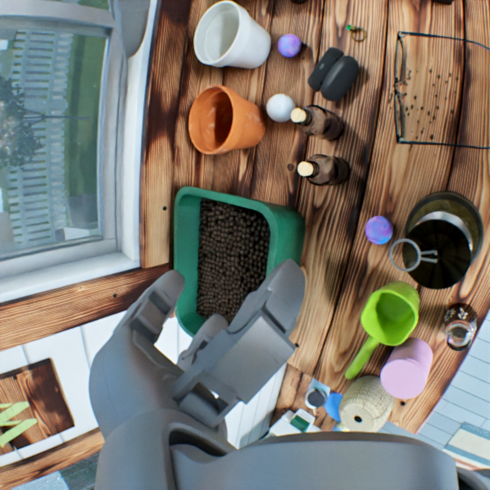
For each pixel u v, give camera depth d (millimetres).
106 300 473
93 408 107
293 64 393
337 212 397
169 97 441
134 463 63
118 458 67
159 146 461
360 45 319
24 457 407
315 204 419
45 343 417
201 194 423
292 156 430
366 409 334
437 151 289
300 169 314
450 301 305
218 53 426
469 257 185
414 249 222
